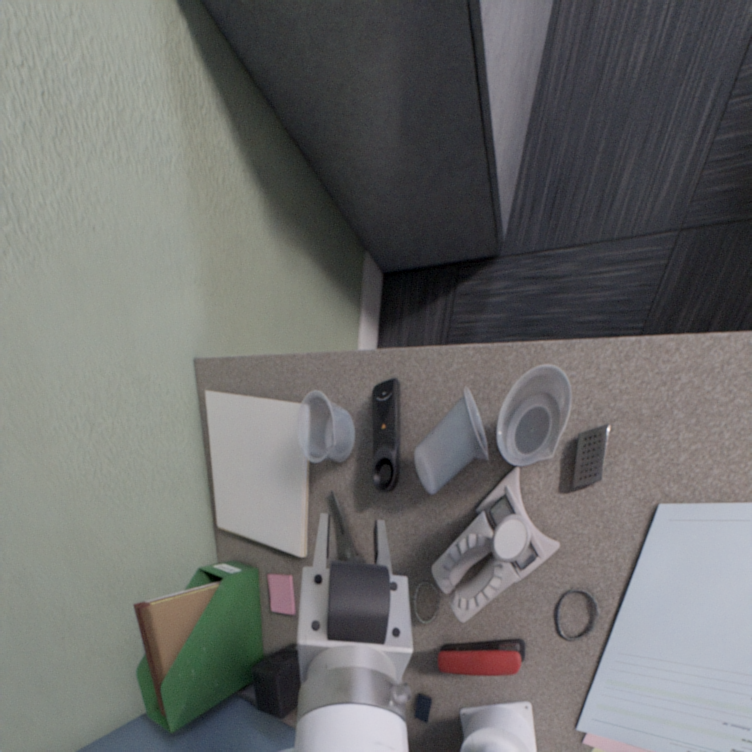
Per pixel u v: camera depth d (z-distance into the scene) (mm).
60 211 436
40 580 523
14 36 370
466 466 459
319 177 775
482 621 526
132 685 715
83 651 608
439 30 496
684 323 816
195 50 514
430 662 605
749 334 300
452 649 553
